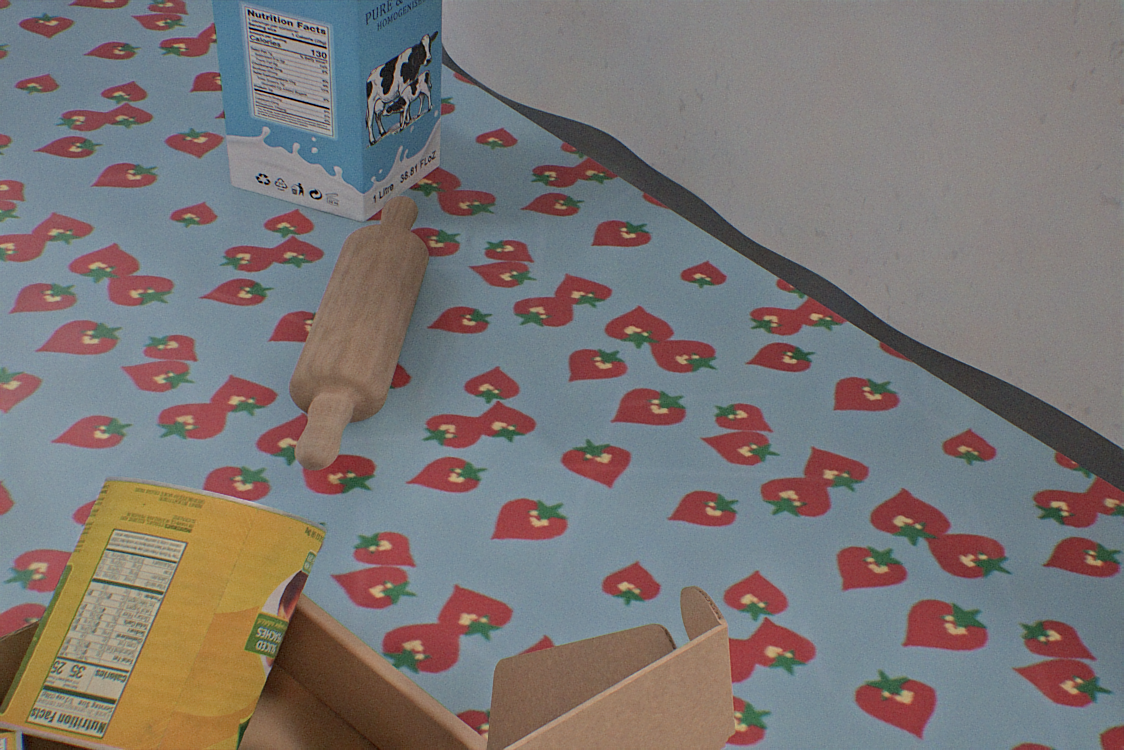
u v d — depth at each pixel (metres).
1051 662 0.699
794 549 0.745
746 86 0.904
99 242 0.915
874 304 0.892
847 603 0.720
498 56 1.057
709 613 0.442
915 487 0.783
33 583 0.707
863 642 0.702
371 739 0.644
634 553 0.738
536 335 0.866
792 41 0.858
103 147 0.995
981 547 0.752
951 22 0.772
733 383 0.841
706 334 0.873
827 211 0.896
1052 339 0.818
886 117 0.832
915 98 0.810
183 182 0.969
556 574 0.725
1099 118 0.740
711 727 0.445
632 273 0.916
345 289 0.825
